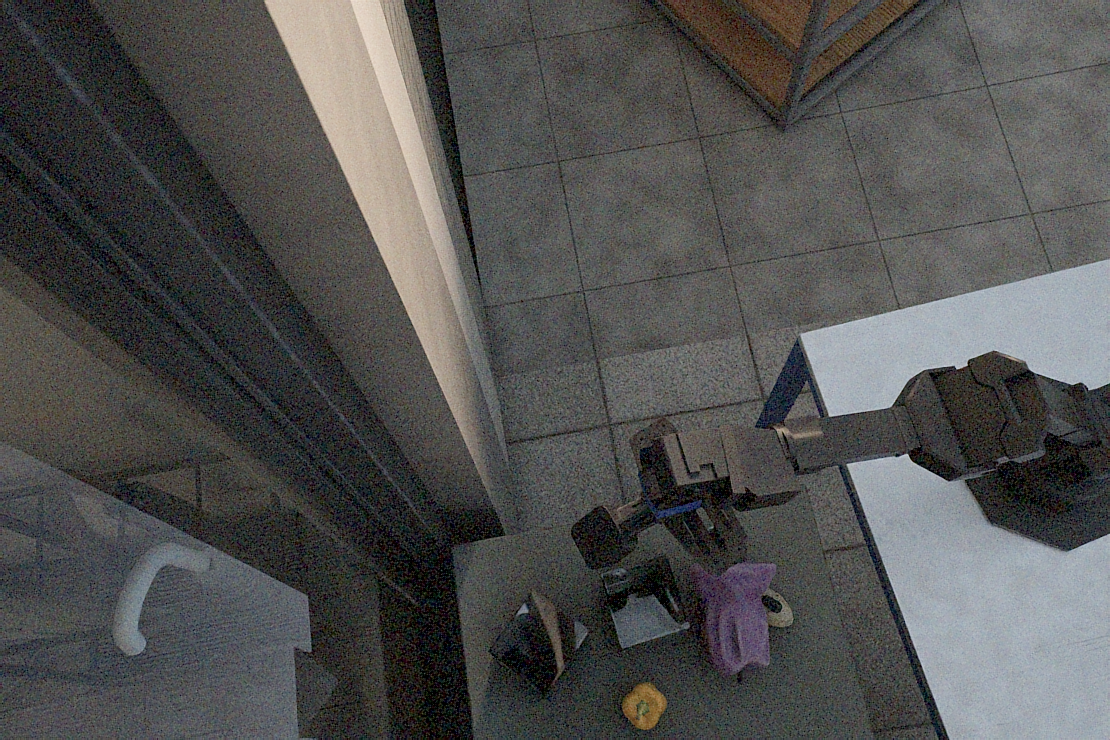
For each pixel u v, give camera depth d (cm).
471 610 124.7
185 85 48.0
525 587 125.5
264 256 62.1
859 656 191.2
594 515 98.3
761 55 226.7
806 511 127.8
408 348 80.6
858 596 194.7
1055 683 127.2
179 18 44.2
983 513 133.9
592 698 121.2
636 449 103.1
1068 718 126.0
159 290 53.0
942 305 143.4
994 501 133.5
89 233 47.1
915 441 98.5
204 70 47.3
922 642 128.9
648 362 210.7
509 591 125.3
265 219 59.6
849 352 141.4
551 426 206.6
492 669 122.5
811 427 95.4
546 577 125.8
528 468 203.9
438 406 94.4
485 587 125.6
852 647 191.8
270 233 61.1
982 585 131.0
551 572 126.0
